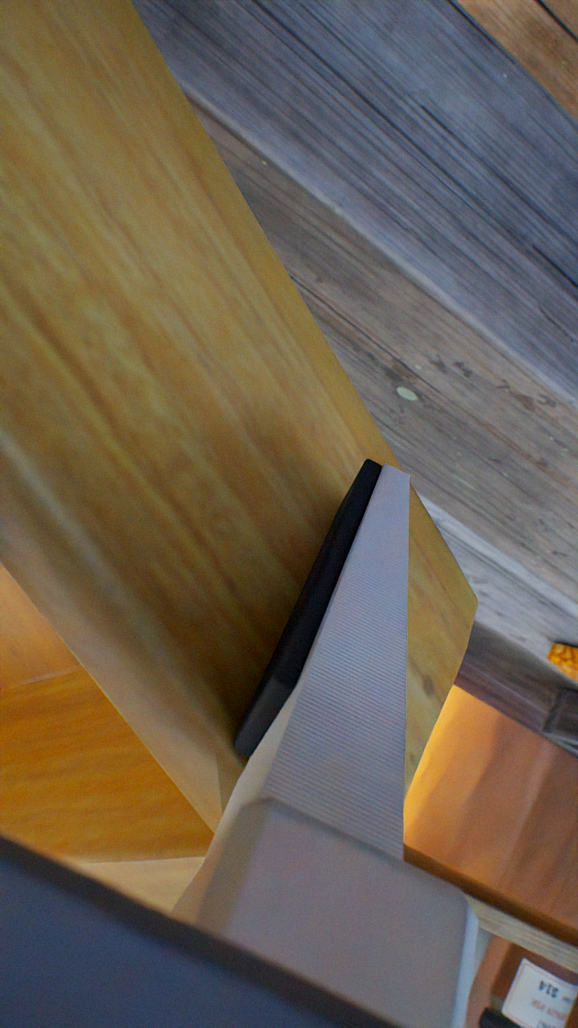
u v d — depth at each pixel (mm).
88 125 79
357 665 66
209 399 82
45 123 75
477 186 300
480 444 327
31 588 71
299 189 232
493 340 254
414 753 93
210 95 217
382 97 285
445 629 105
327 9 277
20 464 63
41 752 128
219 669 73
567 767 1152
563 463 307
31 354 67
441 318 257
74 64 80
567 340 263
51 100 76
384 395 329
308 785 56
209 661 73
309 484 91
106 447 70
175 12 214
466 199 298
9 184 70
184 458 77
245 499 82
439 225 245
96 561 66
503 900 856
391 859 52
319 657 65
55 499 65
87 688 141
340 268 259
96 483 68
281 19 270
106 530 68
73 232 74
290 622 77
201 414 80
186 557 74
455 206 247
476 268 250
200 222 89
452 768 1071
